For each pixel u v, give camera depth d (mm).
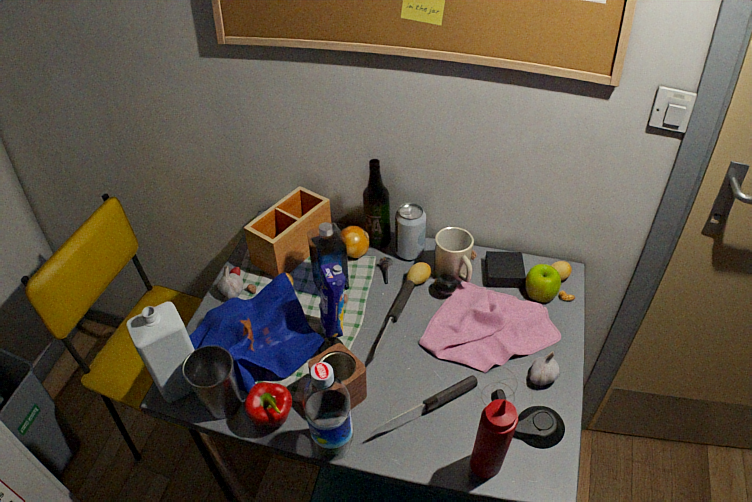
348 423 854
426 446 927
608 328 1389
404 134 1162
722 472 1561
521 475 881
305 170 1291
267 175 1329
